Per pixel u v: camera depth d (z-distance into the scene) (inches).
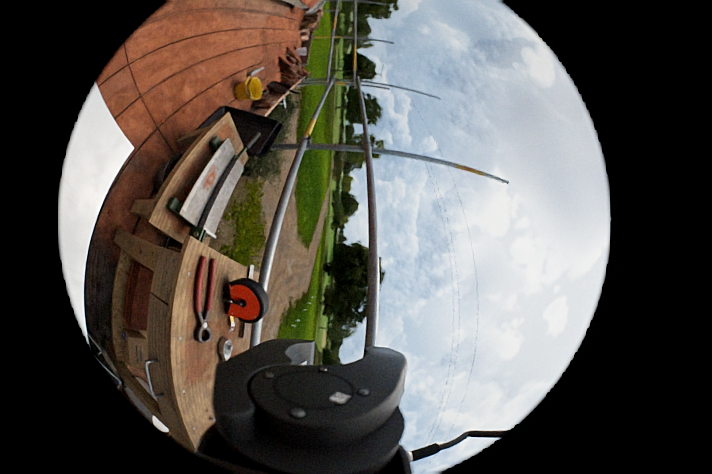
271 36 39.86
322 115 827.54
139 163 14.53
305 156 553.06
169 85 14.11
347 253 1843.49
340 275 1808.30
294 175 36.29
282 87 61.80
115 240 9.56
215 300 11.80
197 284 9.41
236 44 25.86
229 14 13.22
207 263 11.32
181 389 3.52
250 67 39.29
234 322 14.32
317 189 924.78
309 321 899.14
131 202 14.02
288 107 173.37
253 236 239.18
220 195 23.00
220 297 12.65
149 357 3.81
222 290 13.14
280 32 43.93
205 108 28.63
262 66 46.07
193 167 18.35
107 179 2.21
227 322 13.02
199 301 9.12
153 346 4.67
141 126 12.13
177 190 15.87
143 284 10.92
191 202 16.60
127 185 12.53
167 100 15.80
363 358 2.50
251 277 18.96
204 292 10.47
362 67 1815.12
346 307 1481.75
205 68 21.27
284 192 33.15
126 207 12.84
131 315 7.10
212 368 8.35
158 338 5.30
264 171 139.70
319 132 802.76
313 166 731.73
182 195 16.97
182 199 17.06
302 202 585.47
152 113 13.54
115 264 9.38
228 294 13.07
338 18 499.97
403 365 1.99
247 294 13.18
